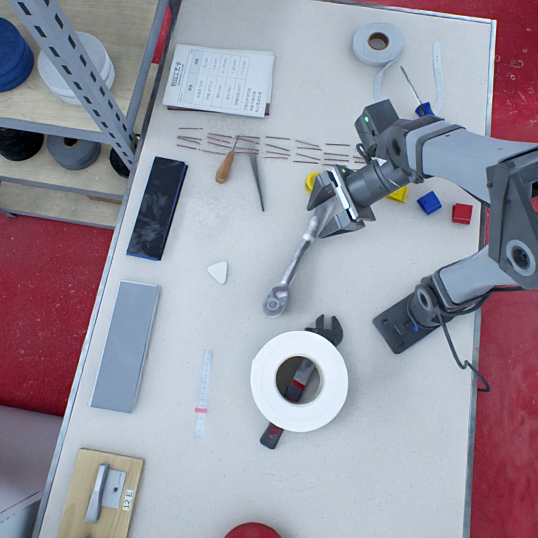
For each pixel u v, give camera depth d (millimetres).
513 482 1411
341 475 707
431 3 1876
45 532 689
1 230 1631
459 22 923
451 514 692
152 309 758
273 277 789
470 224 812
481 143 471
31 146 1185
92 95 701
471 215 802
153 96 883
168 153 851
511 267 423
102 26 891
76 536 676
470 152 456
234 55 895
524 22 1850
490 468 1421
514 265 418
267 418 666
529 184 385
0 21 839
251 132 861
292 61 901
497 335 1527
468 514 693
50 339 1531
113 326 751
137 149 854
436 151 499
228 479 706
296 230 811
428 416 729
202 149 853
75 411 733
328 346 691
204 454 716
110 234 1625
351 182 696
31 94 853
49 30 564
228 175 824
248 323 768
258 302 778
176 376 747
